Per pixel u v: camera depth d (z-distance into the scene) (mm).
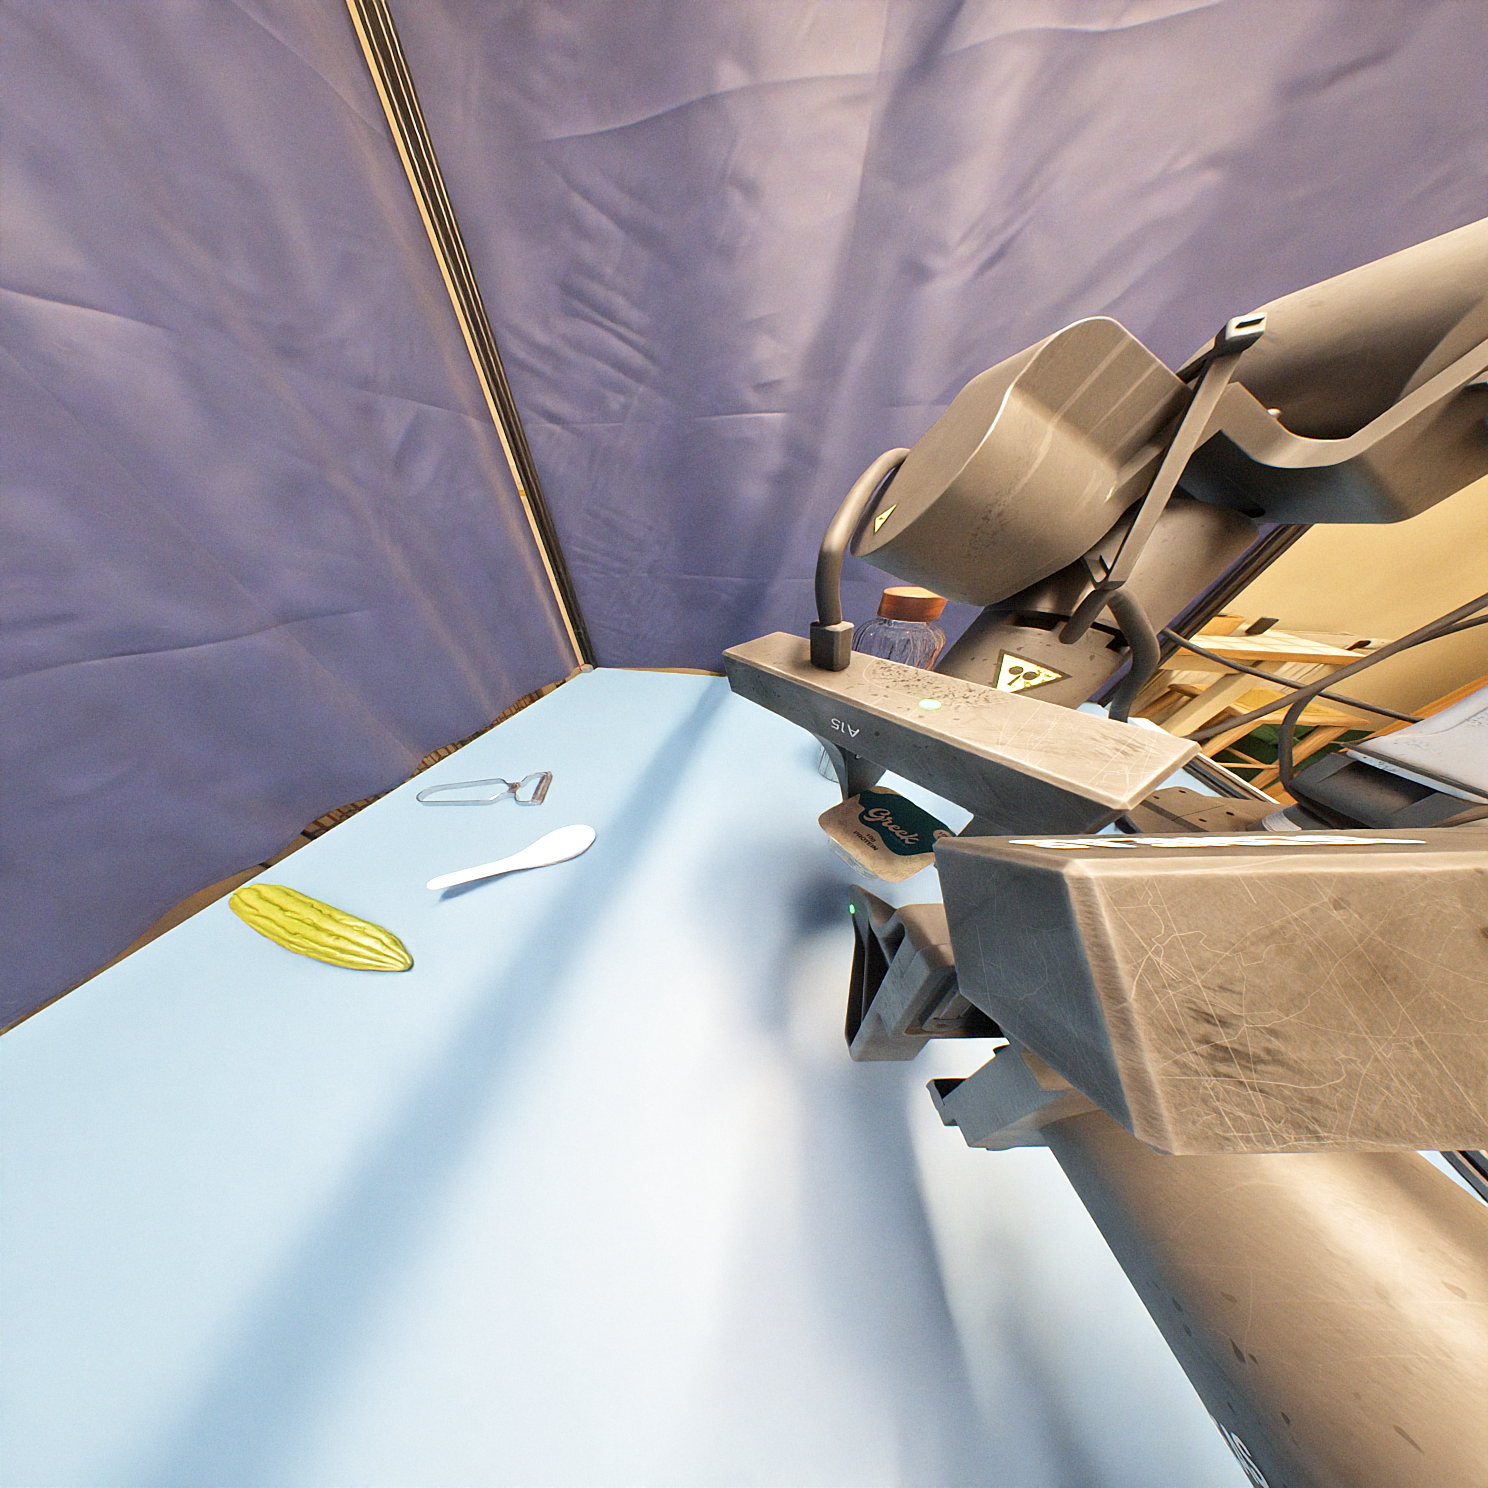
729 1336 149
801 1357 145
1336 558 1102
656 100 327
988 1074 83
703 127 328
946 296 368
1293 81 272
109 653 263
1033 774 68
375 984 262
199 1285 159
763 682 129
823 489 516
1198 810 374
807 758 508
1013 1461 129
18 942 241
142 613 263
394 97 331
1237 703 1173
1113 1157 67
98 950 271
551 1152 192
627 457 535
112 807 270
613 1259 165
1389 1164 56
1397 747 241
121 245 237
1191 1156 61
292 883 334
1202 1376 53
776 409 455
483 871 324
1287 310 98
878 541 118
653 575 663
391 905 315
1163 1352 146
